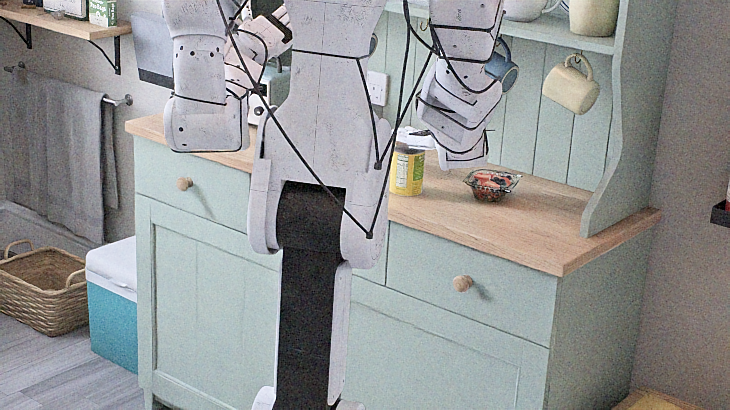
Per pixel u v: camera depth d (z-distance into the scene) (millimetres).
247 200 2838
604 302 2526
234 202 2870
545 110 2728
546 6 2659
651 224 2584
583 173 2704
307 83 1926
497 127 2826
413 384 2644
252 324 2950
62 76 3952
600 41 2374
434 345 2575
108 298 3533
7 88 4178
